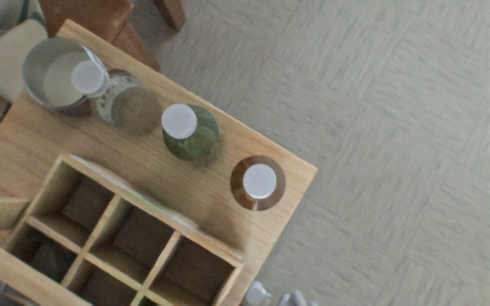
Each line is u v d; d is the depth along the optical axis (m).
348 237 1.543
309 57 1.579
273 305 1.530
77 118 0.811
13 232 0.670
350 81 1.575
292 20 1.587
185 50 1.580
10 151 0.807
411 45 1.582
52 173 0.676
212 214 0.801
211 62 1.577
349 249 1.541
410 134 1.564
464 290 1.534
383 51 1.581
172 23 1.510
